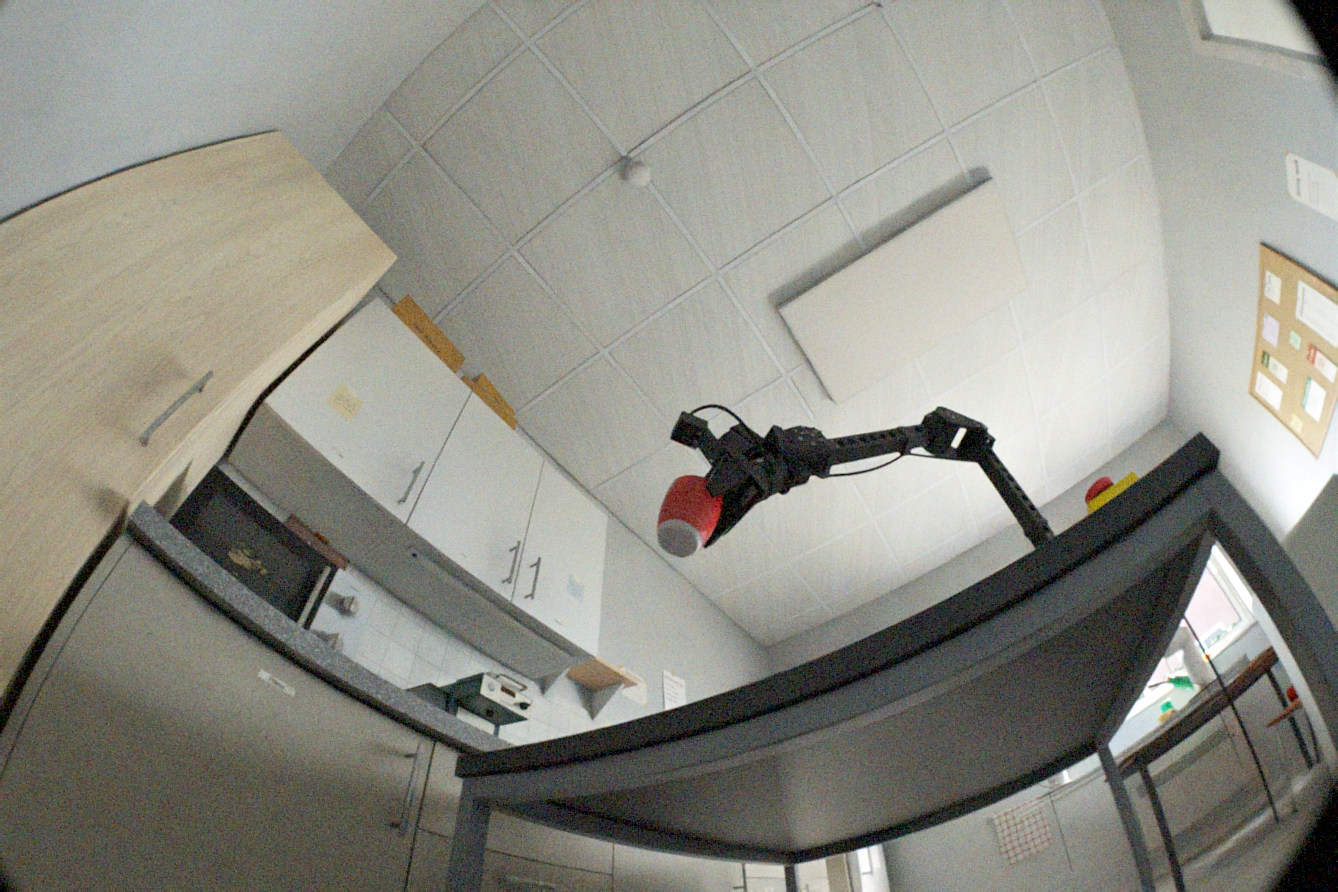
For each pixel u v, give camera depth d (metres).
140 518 0.475
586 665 1.859
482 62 1.584
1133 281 1.955
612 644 2.292
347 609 0.899
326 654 0.645
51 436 0.396
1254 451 1.523
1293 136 0.511
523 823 0.780
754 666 3.486
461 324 2.256
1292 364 1.024
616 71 1.629
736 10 1.469
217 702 0.480
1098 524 0.307
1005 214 1.827
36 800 0.171
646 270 2.116
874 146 1.757
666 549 0.580
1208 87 0.844
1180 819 1.012
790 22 1.483
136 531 0.474
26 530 0.321
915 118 1.664
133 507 0.524
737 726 0.421
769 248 2.046
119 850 0.233
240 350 0.789
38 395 0.387
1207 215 1.306
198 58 0.574
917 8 1.375
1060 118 1.538
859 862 1.707
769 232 2.006
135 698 0.376
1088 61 1.328
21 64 0.181
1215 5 0.781
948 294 2.082
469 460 1.633
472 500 1.548
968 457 0.912
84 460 0.441
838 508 2.925
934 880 1.817
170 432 0.599
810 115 1.705
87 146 0.457
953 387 2.420
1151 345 2.174
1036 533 0.688
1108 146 1.556
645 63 1.610
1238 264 1.222
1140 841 0.494
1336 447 0.779
